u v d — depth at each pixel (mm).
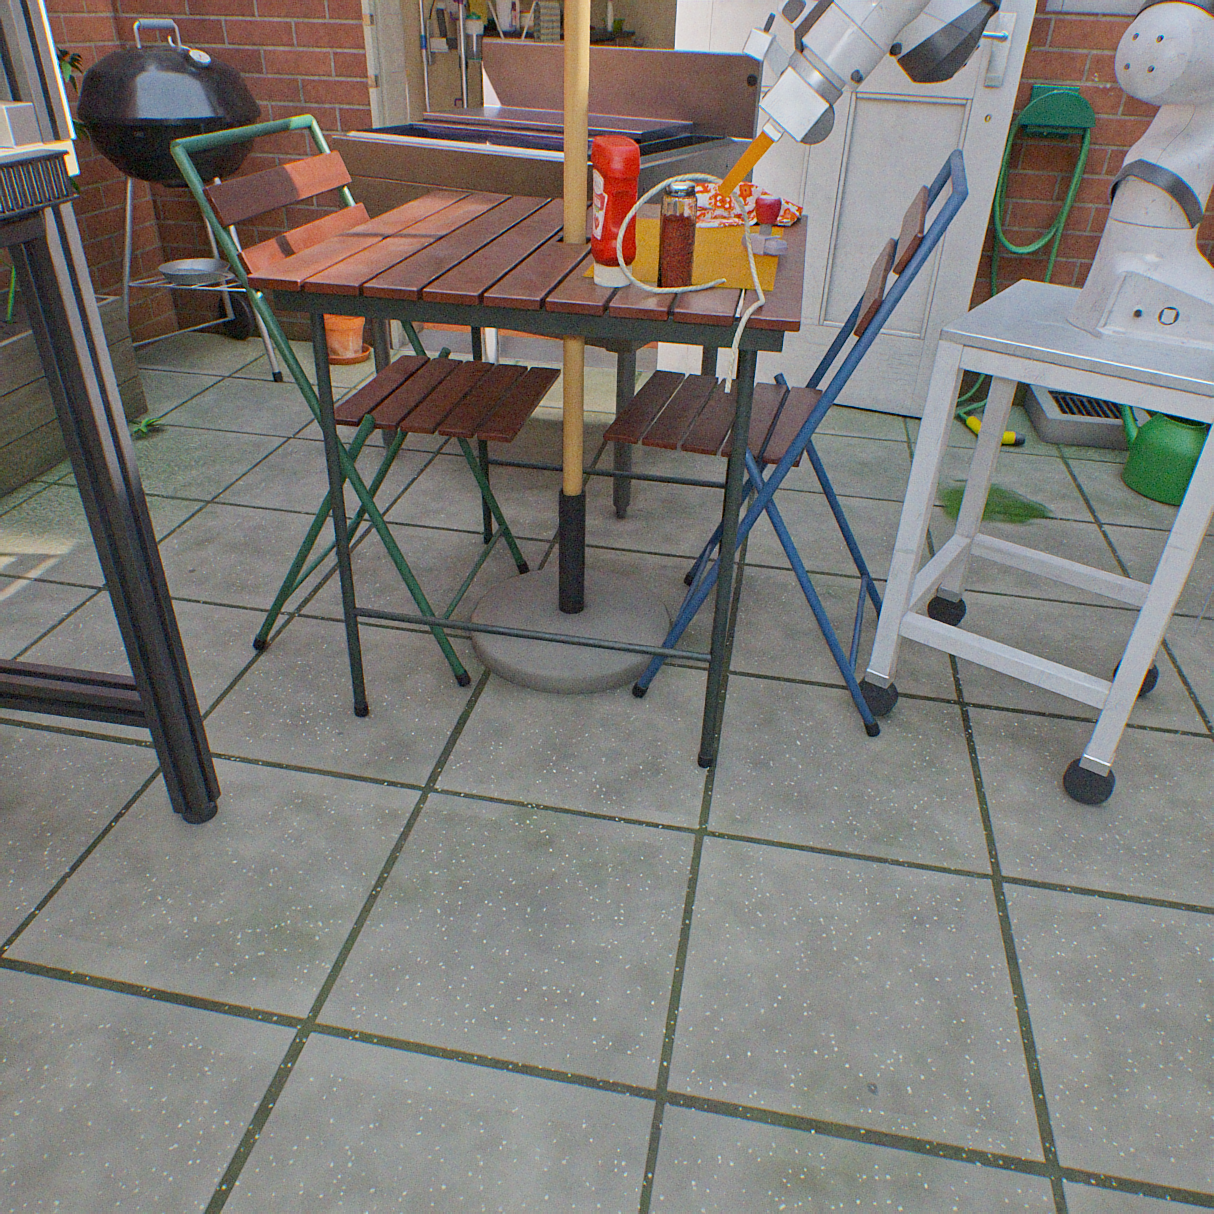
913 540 1443
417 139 2022
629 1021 1127
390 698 1636
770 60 1042
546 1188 963
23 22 864
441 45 4782
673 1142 1007
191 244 3215
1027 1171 992
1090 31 2455
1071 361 1207
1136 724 1638
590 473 1970
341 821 1387
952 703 1674
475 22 4694
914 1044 1112
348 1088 1046
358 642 1525
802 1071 1080
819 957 1212
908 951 1224
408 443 2580
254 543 2084
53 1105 1018
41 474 2347
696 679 1710
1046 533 2241
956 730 1609
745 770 1508
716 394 1629
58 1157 972
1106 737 1390
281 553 2050
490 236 1438
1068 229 2704
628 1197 958
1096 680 1387
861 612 1714
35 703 1296
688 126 2254
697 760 1525
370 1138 1000
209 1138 994
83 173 2839
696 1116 1032
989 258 2782
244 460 2456
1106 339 1259
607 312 1162
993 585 2026
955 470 2539
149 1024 1103
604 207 1136
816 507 2320
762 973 1189
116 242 3018
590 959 1199
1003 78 2352
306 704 1615
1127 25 2433
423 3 4675
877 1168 990
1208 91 1122
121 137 2523
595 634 1723
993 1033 1127
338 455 1368
